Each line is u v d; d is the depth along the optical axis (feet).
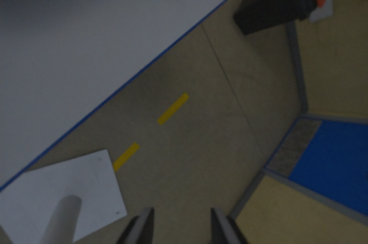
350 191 3.911
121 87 0.433
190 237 4.365
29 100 0.336
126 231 0.257
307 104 6.186
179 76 3.118
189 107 3.410
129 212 3.152
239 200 5.359
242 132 4.649
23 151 0.348
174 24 0.474
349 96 4.909
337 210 3.765
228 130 4.282
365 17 3.482
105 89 0.410
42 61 0.334
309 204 4.178
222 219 0.275
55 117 0.366
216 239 0.274
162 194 3.511
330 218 3.753
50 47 0.337
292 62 5.358
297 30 4.586
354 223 3.474
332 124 5.389
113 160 2.760
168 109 3.138
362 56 3.998
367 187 3.783
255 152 5.285
